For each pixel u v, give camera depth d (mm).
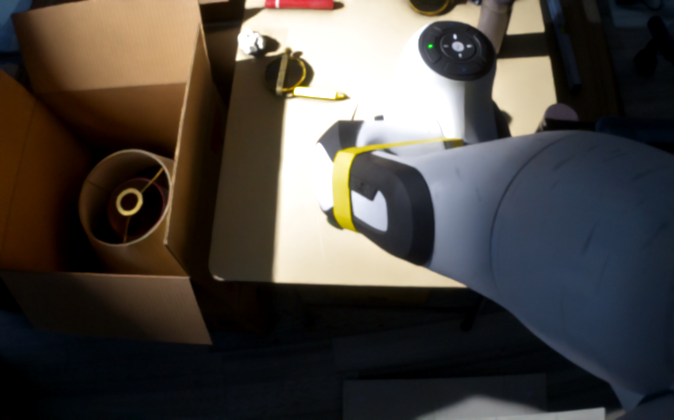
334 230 834
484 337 1457
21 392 1495
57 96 1057
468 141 480
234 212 858
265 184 870
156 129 1195
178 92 1051
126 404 1466
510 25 943
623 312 179
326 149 487
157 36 962
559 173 234
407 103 532
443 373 1433
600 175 212
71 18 942
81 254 1246
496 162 291
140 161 1237
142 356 1514
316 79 932
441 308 1303
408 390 1413
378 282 800
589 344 195
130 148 1284
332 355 1476
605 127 1456
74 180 1220
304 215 846
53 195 1129
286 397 1445
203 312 1237
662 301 171
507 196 263
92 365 1513
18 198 996
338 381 1450
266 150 891
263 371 1475
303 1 975
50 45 977
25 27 953
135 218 1282
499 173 282
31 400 1484
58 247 1145
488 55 473
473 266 299
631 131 1441
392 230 344
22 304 982
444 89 472
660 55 1730
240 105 926
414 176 331
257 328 1413
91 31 958
